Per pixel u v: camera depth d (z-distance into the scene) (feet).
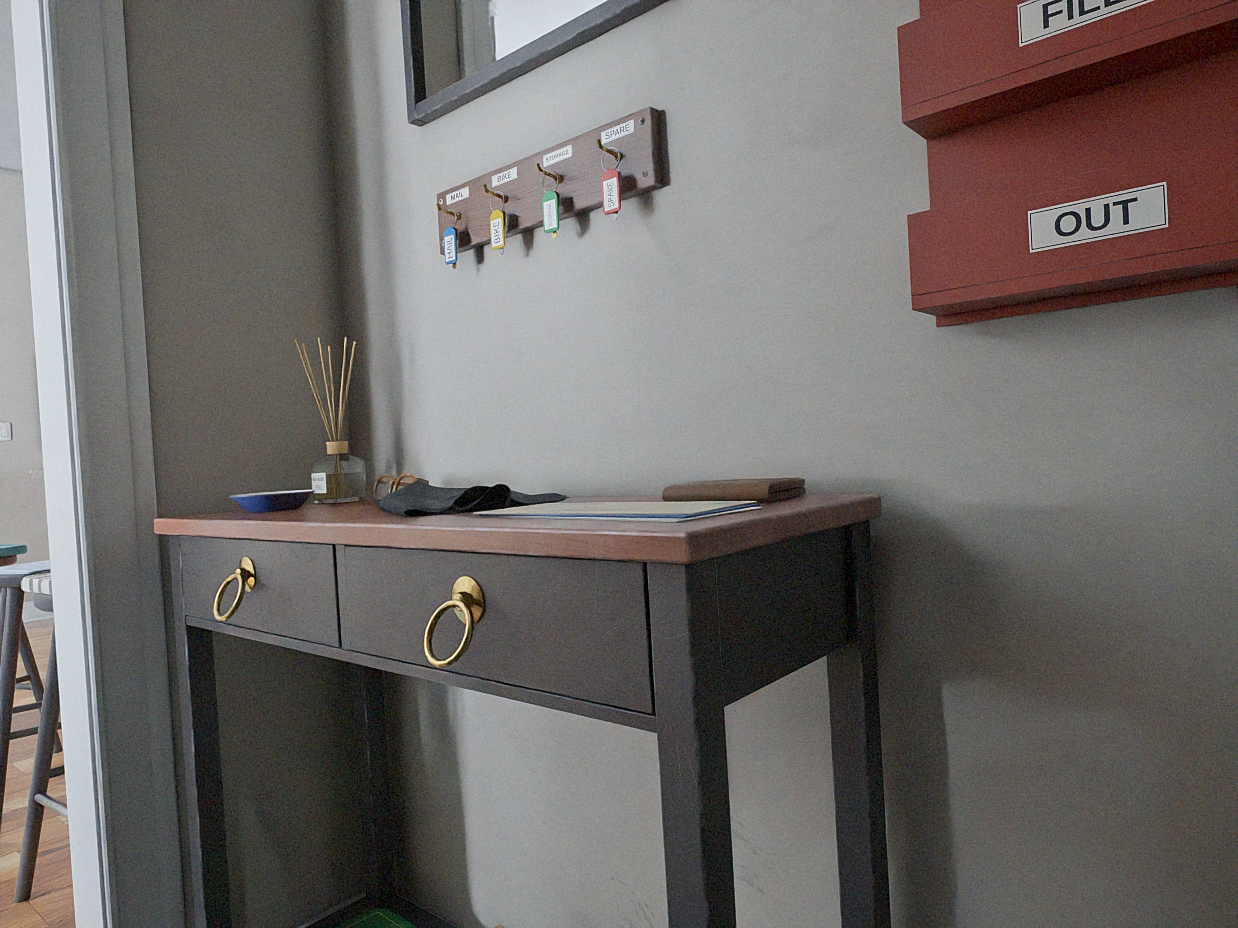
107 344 3.614
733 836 3.001
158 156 3.845
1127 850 2.172
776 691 2.851
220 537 3.198
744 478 2.892
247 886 4.044
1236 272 1.950
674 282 3.048
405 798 4.384
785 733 2.836
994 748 2.382
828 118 2.618
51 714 5.460
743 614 1.984
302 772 4.282
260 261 4.205
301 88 4.411
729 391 2.915
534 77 3.473
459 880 4.107
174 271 3.882
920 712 2.520
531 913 3.760
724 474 2.946
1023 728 2.327
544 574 2.057
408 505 2.768
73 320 3.523
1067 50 1.992
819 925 2.787
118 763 3.596
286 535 2.828
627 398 3.227
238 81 4.149
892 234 2.501
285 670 4.231
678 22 2.977
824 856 2.761
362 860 4.530
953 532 2.427
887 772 2.600
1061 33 1.998
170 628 3.814
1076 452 2.203
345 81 4.412
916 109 2.236
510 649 2.157
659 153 3.041
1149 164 1.894
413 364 4.140
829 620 2.333
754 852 2.944
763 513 2.027
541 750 3.659
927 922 2.539
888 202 2.504
